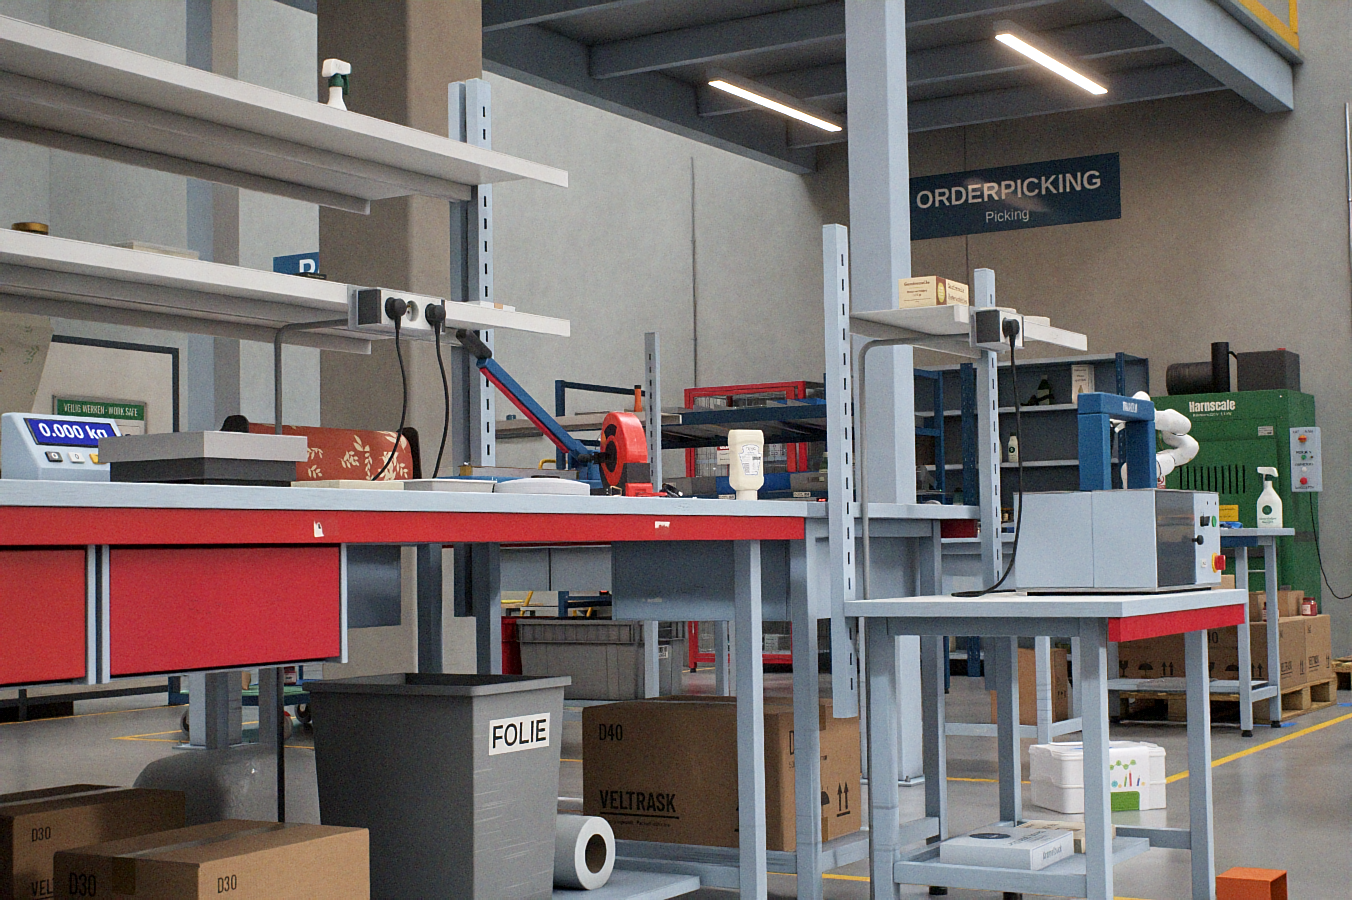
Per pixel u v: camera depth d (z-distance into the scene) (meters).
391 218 7.256
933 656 4.554
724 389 12.991
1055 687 8.688
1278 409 11.021
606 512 3.293
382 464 4.212
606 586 7.768
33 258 3.172
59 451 2.767
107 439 2.680
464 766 3.366
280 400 3.788
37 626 2.306
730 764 4.201
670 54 10.726
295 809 4.053
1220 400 11.193
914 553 4.633
